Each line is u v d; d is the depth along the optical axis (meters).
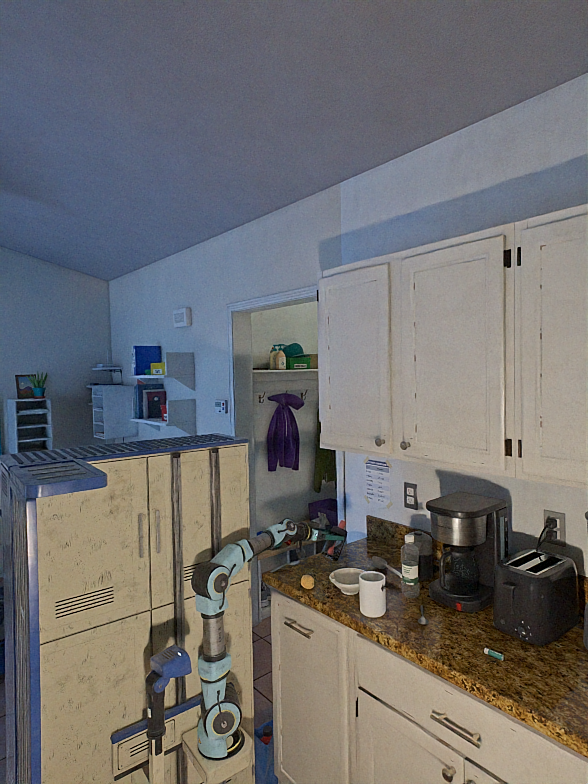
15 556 1.319
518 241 1.474
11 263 4.361
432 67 1.665
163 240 3.564
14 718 1.406
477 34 1.522
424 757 1.447
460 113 1.855
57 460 1.464
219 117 2.088
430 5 1.451
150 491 1.620
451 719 1.362
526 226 1.455
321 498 4.295
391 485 2.269
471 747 1.320
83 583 1.507
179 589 1.654
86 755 1.525
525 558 1.601
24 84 2.093
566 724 1.131
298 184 2.515
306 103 1.922
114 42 1.779
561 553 1.716
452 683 1.326
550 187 1.697
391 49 1.618
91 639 1.525
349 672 1.681
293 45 1.661
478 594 1.667
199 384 3.596
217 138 2.236
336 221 2.470
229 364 3.255
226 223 3.109
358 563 2.048
